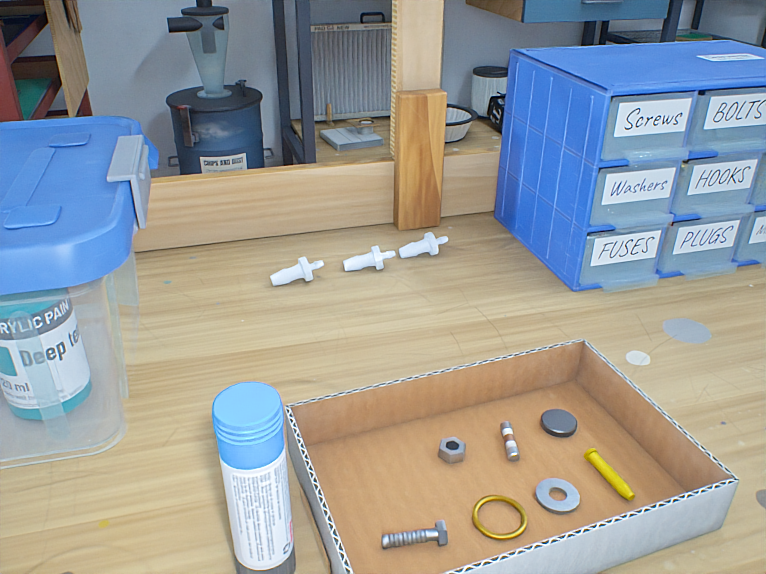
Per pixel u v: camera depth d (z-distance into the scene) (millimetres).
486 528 310
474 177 611
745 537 310
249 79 2732
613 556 289
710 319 473
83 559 297
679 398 397
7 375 351
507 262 546
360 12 2726
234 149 2411
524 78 532
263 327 461
